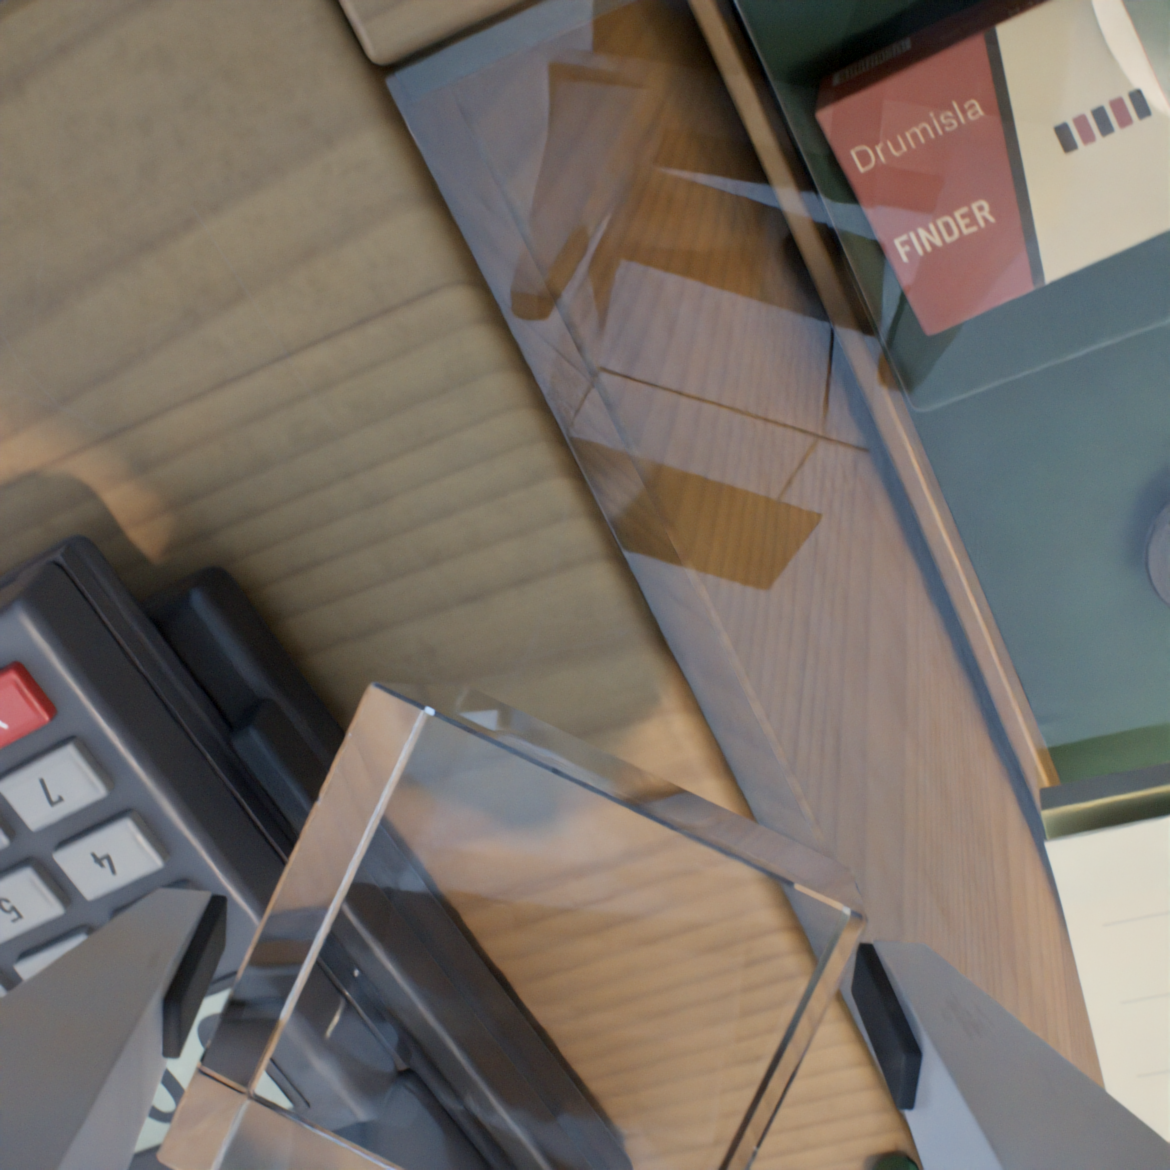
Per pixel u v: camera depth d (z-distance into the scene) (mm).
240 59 293
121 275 314
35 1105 159
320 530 331
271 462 326
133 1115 181
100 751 302
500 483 321
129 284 314
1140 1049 345
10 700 296
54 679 297
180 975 201
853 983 228
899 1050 200
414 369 314
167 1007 195
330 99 294
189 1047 328
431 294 307
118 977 193
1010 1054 192
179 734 314
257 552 335
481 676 340
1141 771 327
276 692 329
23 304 319
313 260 307
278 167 301
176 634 325
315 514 330
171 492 332
